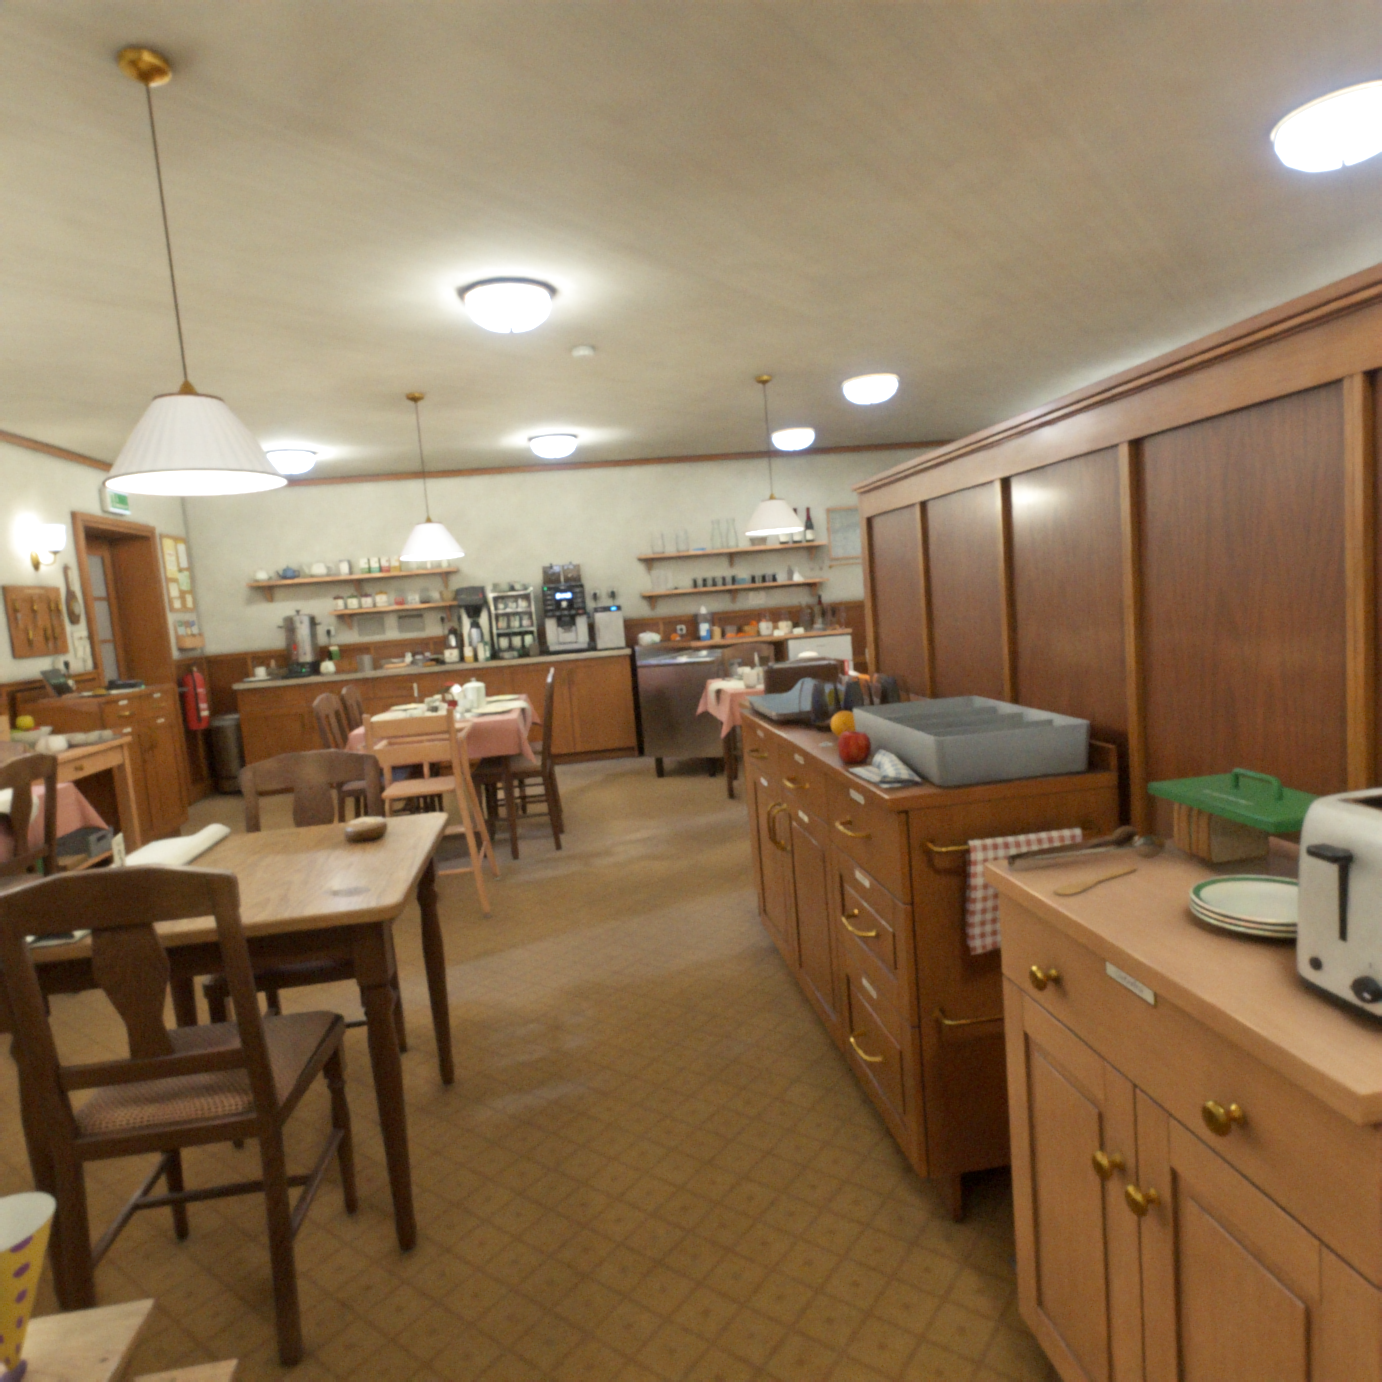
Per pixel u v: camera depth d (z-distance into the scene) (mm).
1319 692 1305
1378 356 1146
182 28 1802
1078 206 3068
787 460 8003
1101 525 1789
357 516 7538
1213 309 4506
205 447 1858
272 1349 1629
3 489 4972
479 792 4711
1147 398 1593
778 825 2809
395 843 2196
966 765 1751
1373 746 1222
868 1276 1686
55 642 5304
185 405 1891
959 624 2478
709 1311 1634
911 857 1731
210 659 7452
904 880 1736
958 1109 1791
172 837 5736
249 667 7500
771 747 2790
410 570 7519
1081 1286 1250
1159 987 975
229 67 1938
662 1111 2282
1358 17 2094
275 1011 2596
